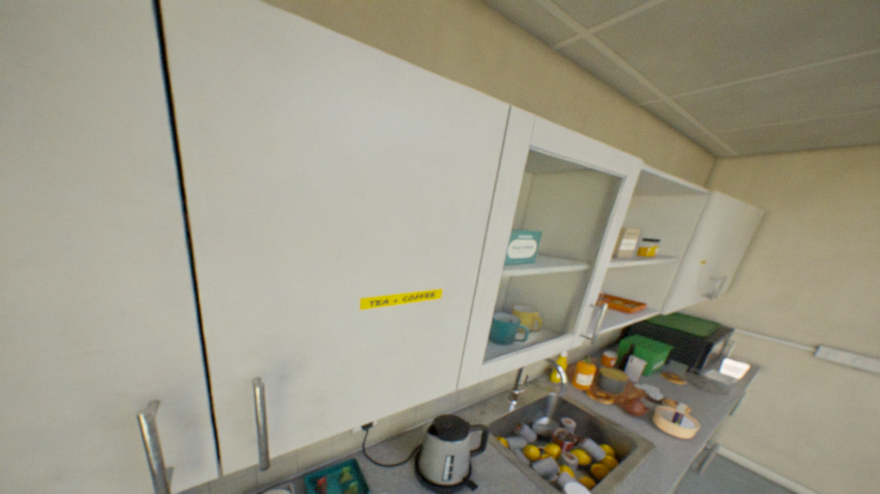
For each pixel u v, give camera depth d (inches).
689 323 72.94
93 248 9.79
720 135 58.86
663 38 30.76
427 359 20.80
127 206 9.90
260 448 13.91
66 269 9.60
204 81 9.92
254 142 11.23
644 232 52.04
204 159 10.59
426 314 19.28
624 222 54.49
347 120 12.77
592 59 35.57
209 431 13.96
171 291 11.34
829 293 62.88
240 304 12.86
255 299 13.13
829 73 34.81
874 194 57.62
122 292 10.56
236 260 12.21
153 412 11.06
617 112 45.22
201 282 11.79
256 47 10.36
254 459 15.80
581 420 49.85
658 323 70.23
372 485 33.14
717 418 50.04
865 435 60.67
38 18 7.79
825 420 64.67
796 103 42.93
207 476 14.65
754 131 55.30
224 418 14.15
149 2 8.72
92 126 8.91
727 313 76.03
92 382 10.94
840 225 61.08
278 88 11.08
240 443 15.04
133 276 10.58
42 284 9.42
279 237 12.82
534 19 29.34
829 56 31.67
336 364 16.68
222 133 10.62
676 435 44.42
